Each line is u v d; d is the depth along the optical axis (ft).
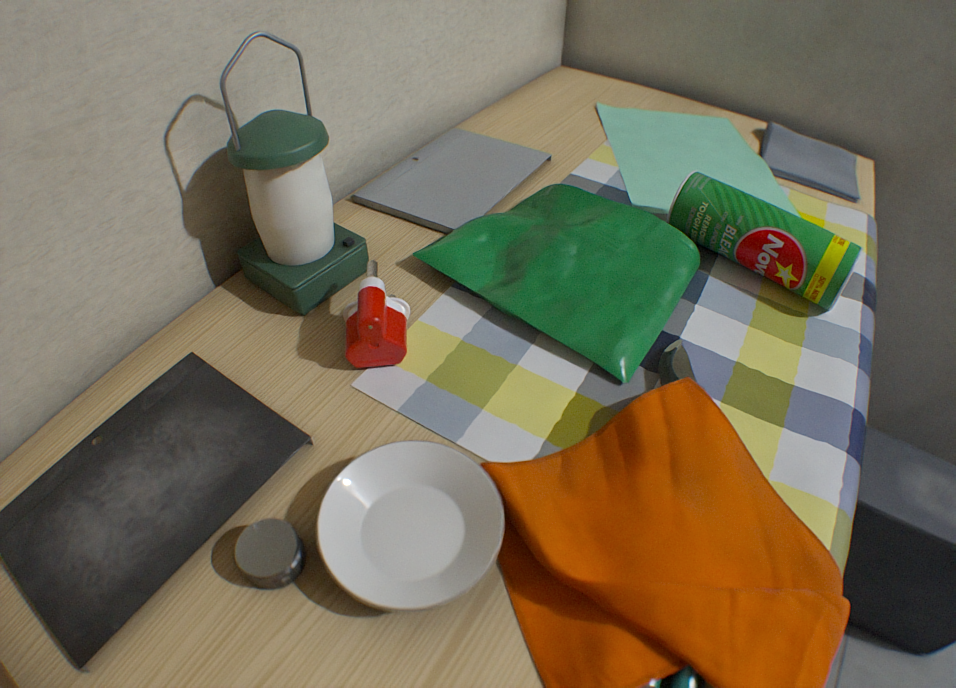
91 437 1.158
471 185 1.939
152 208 1.296
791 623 0.883
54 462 1.138
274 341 1.432
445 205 1.843
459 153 2.110
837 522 1.080
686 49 2.634
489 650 0.926
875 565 3.037
